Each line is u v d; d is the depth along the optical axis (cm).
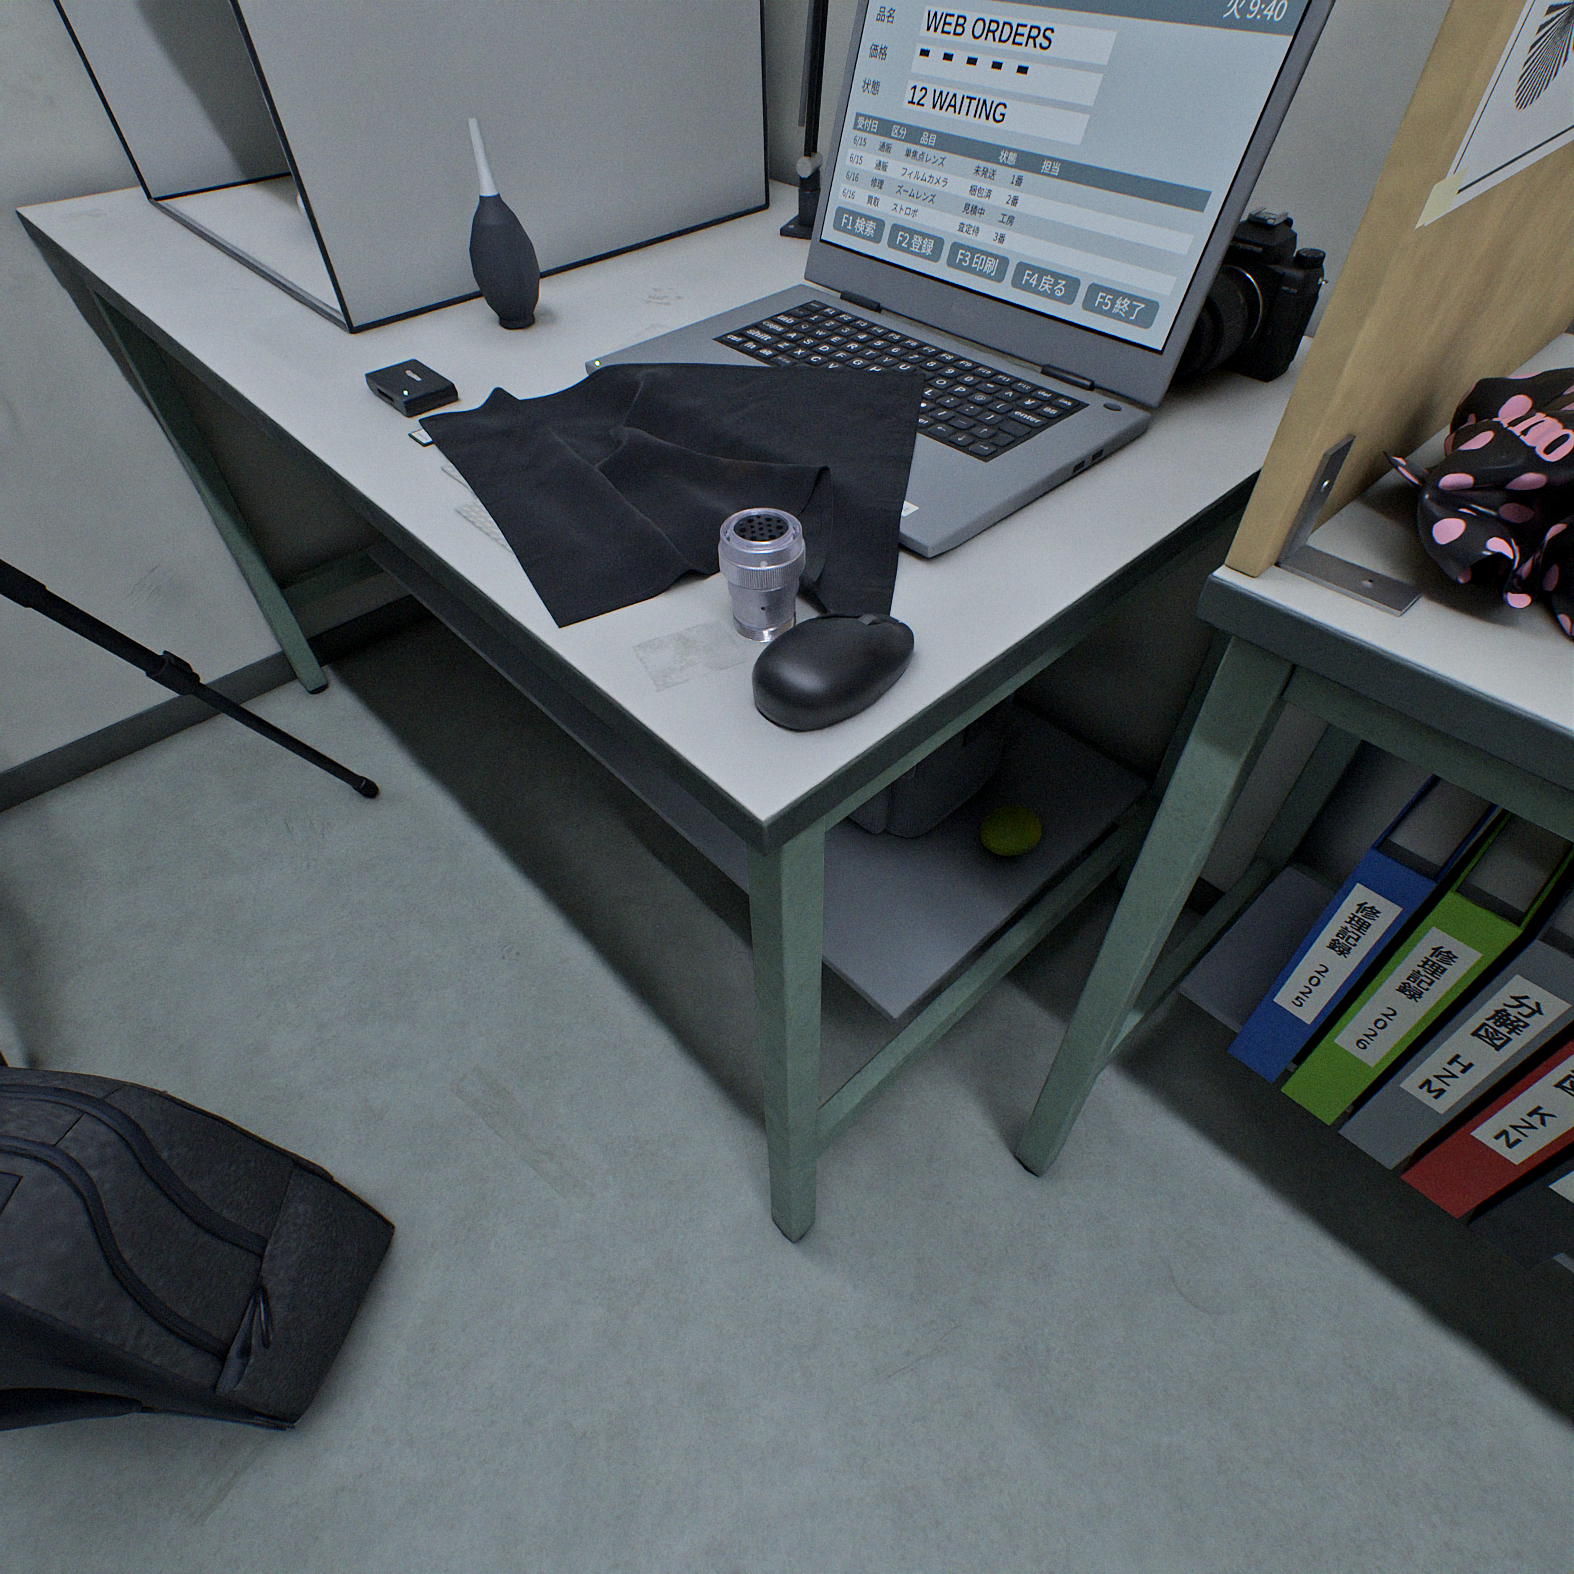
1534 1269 96.2
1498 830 67.9
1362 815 100.9
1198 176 62.4
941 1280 95.7
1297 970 77.7
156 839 138.0
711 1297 95.0
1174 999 117.2
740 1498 84.2
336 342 82.9
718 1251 97.9
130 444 128.7
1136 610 108.7
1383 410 45.6
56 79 106.9
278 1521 84.0
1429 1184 79.4
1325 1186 101.7
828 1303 94.5
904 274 79.4
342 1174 104.2
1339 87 71.9
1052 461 63.5
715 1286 95.7
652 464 64.8
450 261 86.5
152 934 126.6
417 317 86.6
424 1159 105.1
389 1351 92.5
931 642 52.9
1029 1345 91.8
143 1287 67.1
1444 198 35.7
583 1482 85.2
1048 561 58.3
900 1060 90.8
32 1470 87.2
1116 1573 80.6
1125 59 63.6
